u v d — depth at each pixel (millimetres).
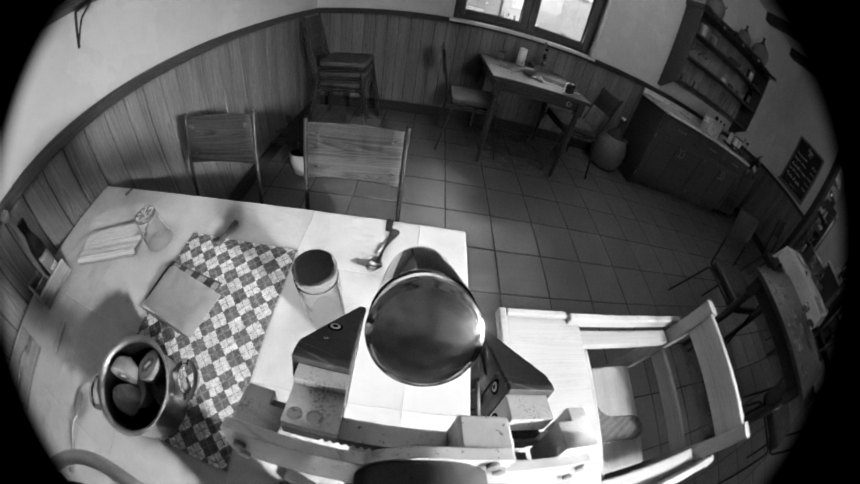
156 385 299
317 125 846
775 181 2076
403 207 1835
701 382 1140
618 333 563
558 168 2507
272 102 1850
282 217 635
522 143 2731
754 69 1507
